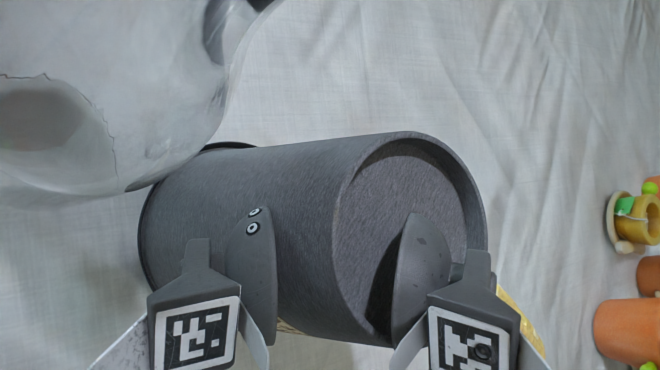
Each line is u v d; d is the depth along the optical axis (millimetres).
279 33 312
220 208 186
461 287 114
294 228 147
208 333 112
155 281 238
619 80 574
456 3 414
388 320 154
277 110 307
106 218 246
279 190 160
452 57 406
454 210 176
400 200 161
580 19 532
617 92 569
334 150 155
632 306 476
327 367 314
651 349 446
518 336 103
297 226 146
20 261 224
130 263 251
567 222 489
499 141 435
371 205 154
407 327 129
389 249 157
